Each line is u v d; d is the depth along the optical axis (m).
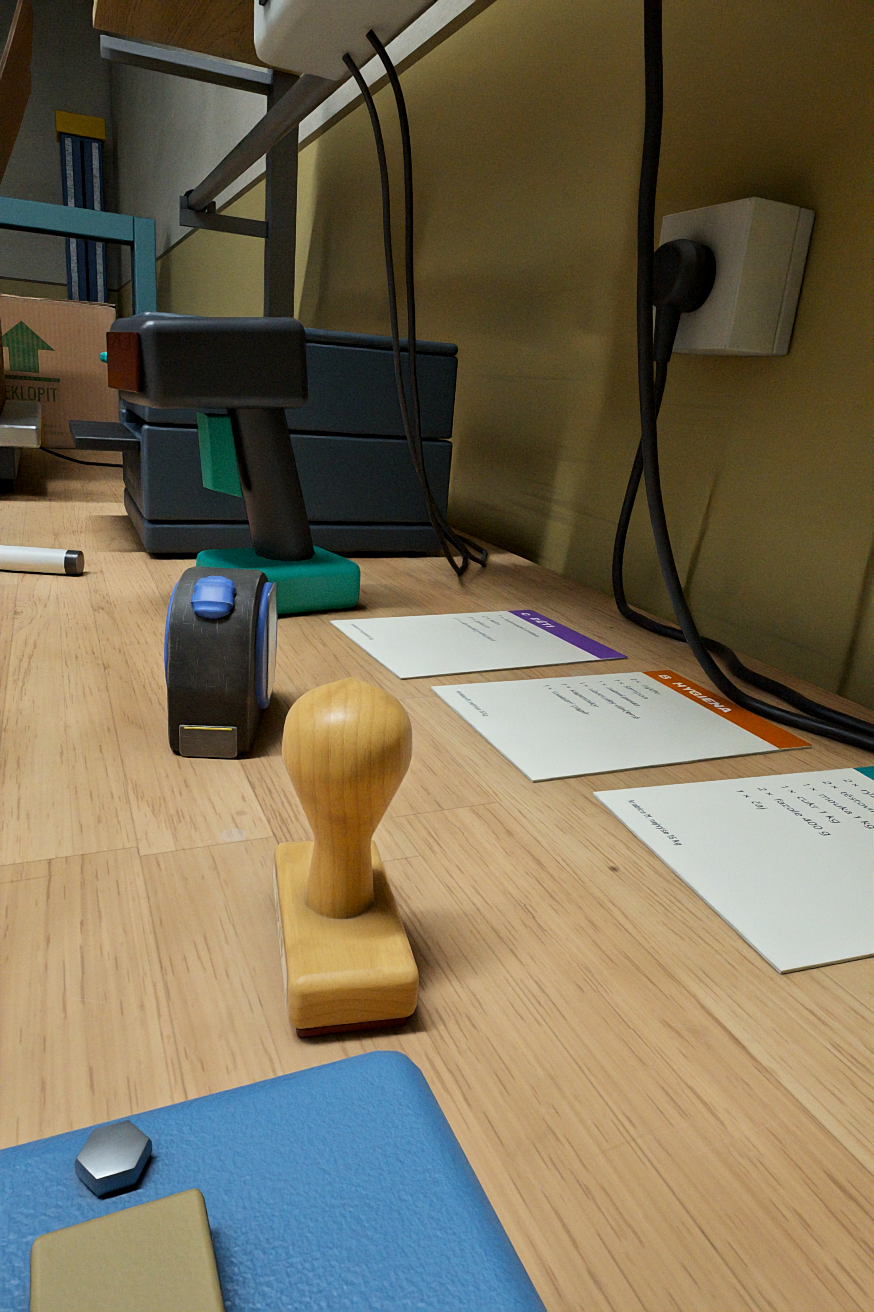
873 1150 0.176
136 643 0.449
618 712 0.405
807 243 0.499
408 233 0.477
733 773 0.352
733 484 0.568
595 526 0.716
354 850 0.205
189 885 0.245
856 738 0.389
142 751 0.326
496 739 0.362
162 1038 0.189
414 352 0.510
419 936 0.231
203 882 0.247
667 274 0.506
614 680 0.450
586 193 0.702
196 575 0.329
